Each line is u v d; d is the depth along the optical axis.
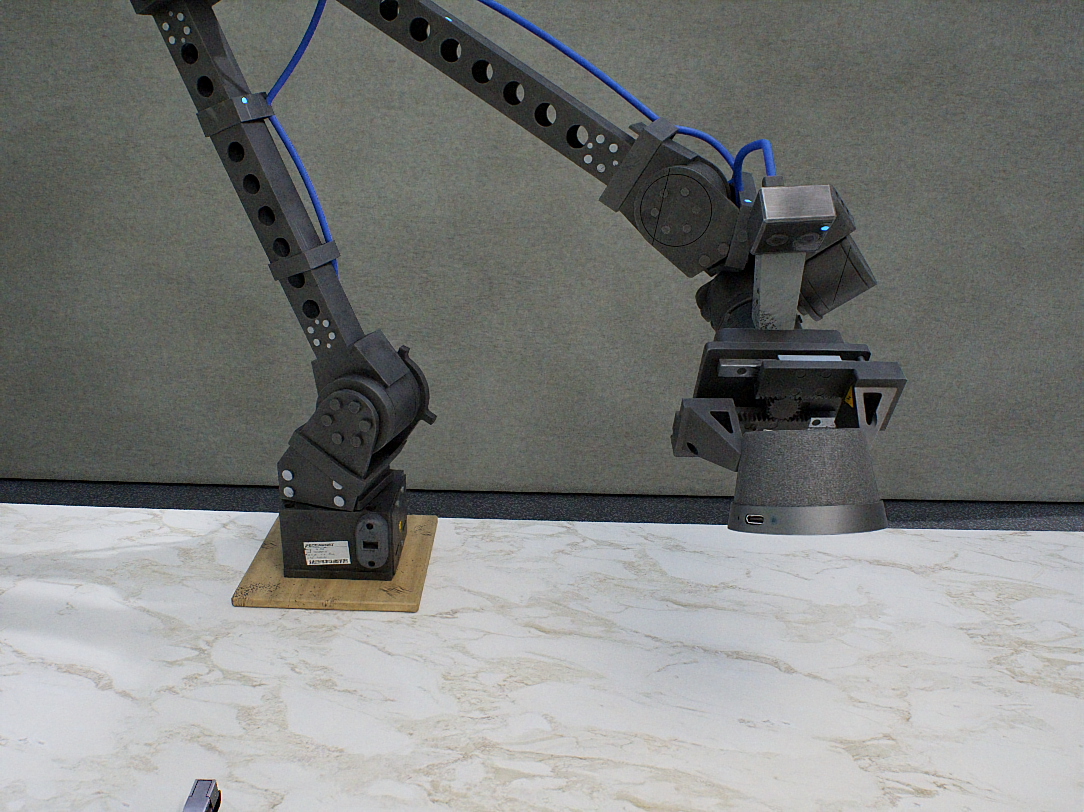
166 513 0.887
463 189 2.481
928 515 2.793
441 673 0.671
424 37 0.642
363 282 2.572
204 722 0.609
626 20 2.326
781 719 0.634
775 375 0.538
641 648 0.709
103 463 2.766
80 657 0.668
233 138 0.681
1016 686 0.674
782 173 2.481
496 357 2.664
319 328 0.718
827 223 0.501
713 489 2.841
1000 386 2.731
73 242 2.509
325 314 0.711
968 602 0.784
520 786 0.566
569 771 0.580
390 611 0.744
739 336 0.560
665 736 0.614
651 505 2.798
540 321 2.626
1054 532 0.913
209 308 2.590
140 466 2.772
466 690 0.653
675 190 0.585
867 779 0.580
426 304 2.600
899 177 2.490
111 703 0.621
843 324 2.647
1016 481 2.855
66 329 2.603
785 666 0.692
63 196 2.460
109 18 2.292
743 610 0.764
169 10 0.659
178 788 0.551
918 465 2.826
